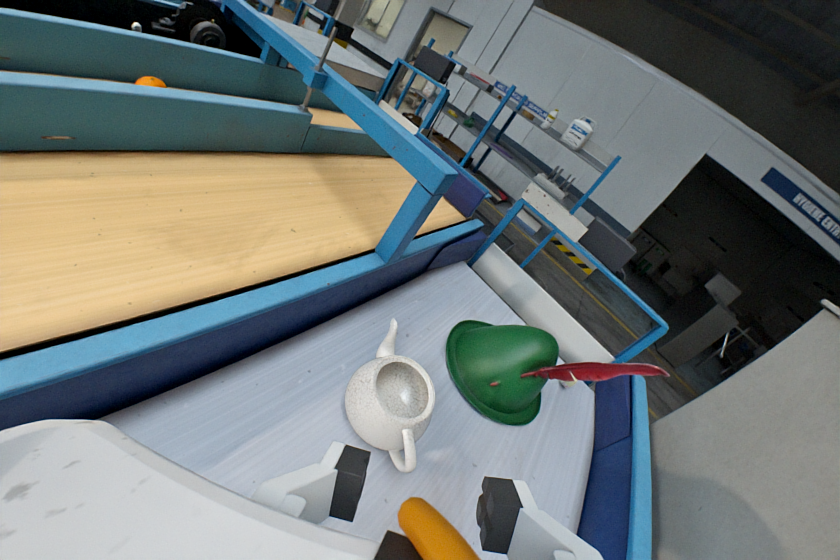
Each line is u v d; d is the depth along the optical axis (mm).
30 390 151
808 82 3885
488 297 766
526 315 798
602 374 448
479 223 826
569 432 511
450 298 688
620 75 3287
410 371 434
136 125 360
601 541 301
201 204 383
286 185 520
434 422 418
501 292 841
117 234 280
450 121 4793
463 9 4435
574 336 719
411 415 400
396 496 309
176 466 53
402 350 505
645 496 327
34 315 179
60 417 191
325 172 624
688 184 5754
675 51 5607
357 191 629
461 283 758
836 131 3841
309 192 539
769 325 3836
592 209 3658
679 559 254
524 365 483
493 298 774
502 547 68
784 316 3650
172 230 326
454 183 805
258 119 500
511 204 2764
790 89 4298
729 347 4376
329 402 373
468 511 325
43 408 171
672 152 3028
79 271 228
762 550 187
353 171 692
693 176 5676
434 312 624
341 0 3354
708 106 2734
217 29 674
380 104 1061
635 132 3261
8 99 229
